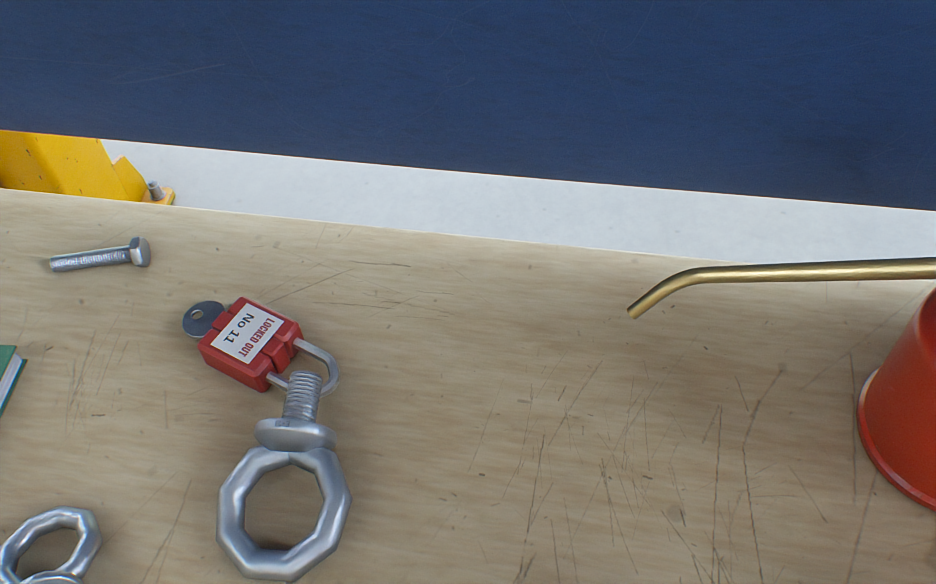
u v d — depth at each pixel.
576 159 0.487
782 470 0.419
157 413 0.460
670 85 0.438
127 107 0.522
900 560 0.390
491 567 0.399
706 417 0.438
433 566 0.401
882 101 0.424
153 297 0.508
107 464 0.444
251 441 0.446
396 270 0.509
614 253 0.506
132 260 0.513
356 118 0.494
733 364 0.456
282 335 0.462
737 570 0.392
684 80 0.434
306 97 0.489
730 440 0.430
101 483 0.438
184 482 0.435
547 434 0.438
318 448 0.413
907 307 0.471
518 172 0.503
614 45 0.426
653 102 0.448
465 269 0.506
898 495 0.408
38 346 0.492
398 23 0.439
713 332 0.469
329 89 0.481
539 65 0.443
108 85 0.511
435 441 0.439
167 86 0.503
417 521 0.415
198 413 0.459
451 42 0.442
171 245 0.532
